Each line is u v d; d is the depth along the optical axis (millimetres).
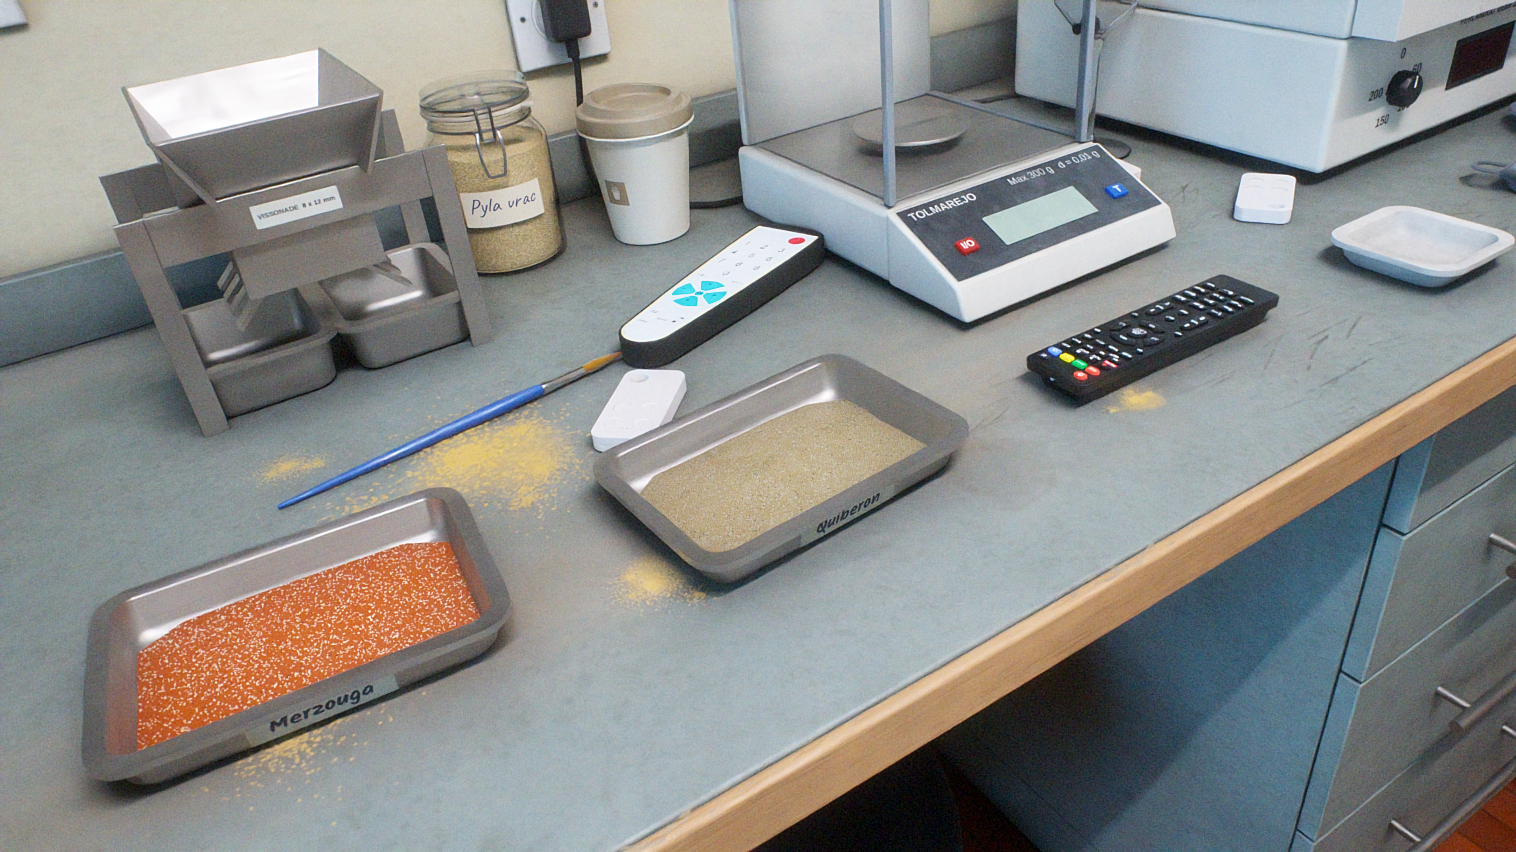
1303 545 841
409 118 870
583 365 680
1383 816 1032
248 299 746
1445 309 661
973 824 1415
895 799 796
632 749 424
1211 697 994
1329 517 811
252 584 516
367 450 633
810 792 422
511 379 691
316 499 594
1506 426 780
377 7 823
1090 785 1220
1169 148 943
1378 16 747
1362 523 788
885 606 481
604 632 483
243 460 636
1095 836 1249
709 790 405
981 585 487
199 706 456
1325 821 939
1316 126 815
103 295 790
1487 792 1070
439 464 613
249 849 401
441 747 434
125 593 498
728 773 410
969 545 511
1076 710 1191
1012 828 1404
